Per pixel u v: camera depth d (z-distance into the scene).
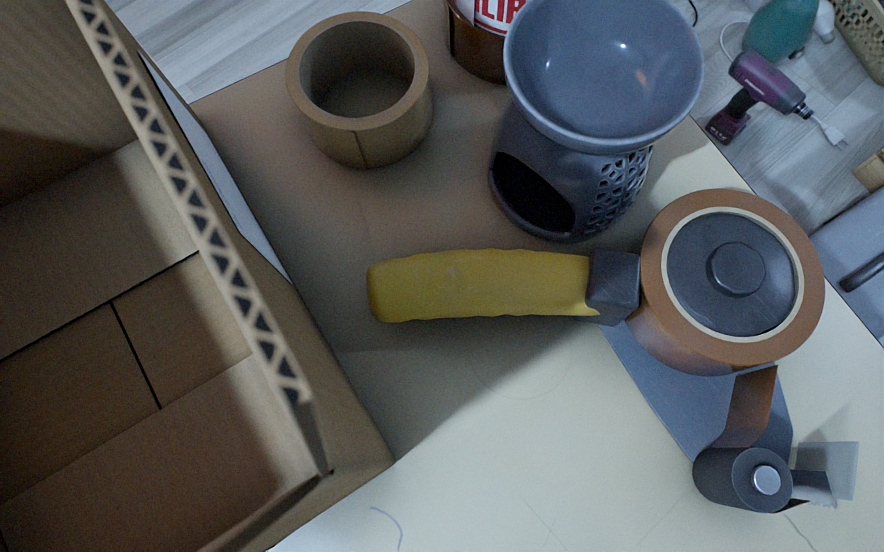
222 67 1.280
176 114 0.287
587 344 0.347
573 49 0.302
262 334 0.077
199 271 0.355
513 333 0.349
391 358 0.343
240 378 0.330
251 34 1.309
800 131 1.240
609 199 0.326
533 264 0.314
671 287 0.306
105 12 0.271
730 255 0.302
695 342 0.295
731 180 0.383
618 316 0.320
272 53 1.293
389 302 0.308
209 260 0.079
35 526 0.305
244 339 0.342
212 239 0.081
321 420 0.192
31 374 0.334
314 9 1.334
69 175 0.372
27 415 0.327
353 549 0.310
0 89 0.301
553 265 0.314
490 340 0.347
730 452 0.286
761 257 0.302
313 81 0.380
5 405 0.328
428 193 0.378
